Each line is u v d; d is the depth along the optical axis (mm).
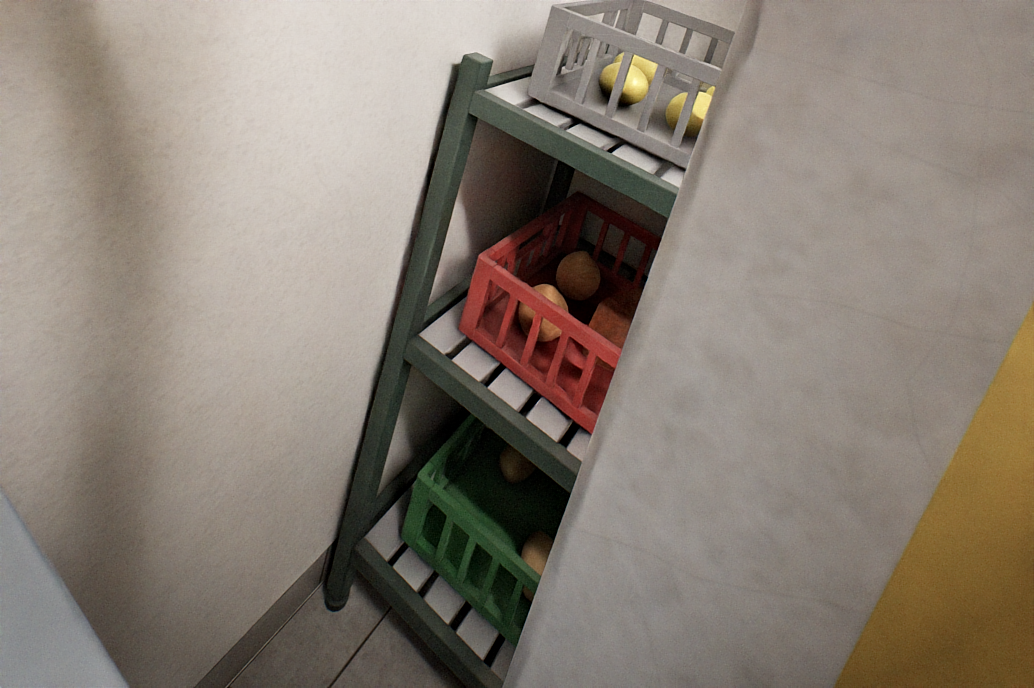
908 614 527
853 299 62
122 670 623
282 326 654
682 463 72
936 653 518
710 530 71
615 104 701
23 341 420
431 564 885
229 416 631
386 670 873
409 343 812
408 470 1022
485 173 952
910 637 527
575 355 855
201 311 549
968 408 58
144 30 418
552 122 711
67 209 415
